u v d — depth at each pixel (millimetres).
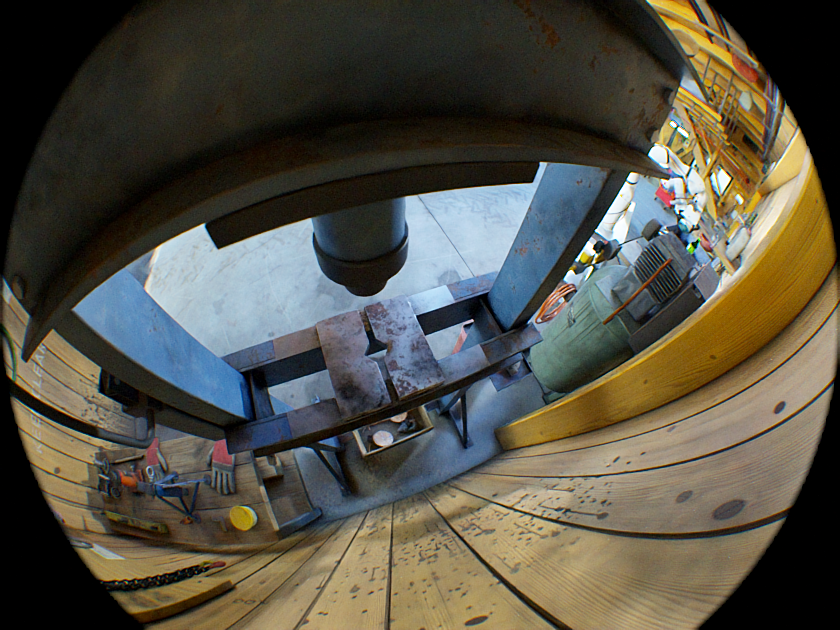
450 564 306
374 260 222
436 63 91
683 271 478
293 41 59
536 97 122
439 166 106
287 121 91
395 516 828
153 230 62
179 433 1137
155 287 1707
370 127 103
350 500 1155
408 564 354
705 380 302
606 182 243
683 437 240
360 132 98
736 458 91
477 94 113
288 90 78
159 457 582
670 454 234
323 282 1896
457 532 448
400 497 1194
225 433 374
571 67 102
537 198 363
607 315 816
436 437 1397
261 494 648
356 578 325
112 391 154
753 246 576
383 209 184
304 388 1469
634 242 1183
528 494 492
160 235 65
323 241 207
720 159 2880
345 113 100
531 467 716
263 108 79
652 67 93
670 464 213
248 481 663
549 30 77
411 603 206
